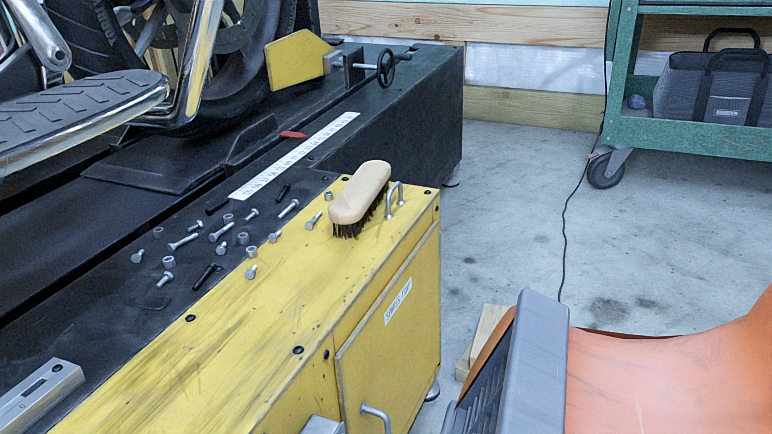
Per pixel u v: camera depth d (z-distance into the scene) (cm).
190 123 112.1
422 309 99.3
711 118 179.8
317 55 143.9
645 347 37.5
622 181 197.2
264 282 79.3
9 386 65.2
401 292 88.2
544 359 33.8
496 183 200.7
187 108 72.9
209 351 68.1
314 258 83.7
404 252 89.2
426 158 167.7
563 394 32.1
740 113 174.9
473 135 238.2
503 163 214.1
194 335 70.7
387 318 84.6
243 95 125.8
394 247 85.2
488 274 155.7
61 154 121.7
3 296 81.2
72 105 58.5
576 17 216.4
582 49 224.3
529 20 223.7
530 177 203.3
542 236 170.4
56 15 88.7
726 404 32.2
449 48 179.5
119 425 59.5
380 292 83.1
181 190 104.6
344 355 73.2
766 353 31.9
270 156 115.7
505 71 239.5
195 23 64.9
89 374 66.0
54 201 105.3
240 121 132.1
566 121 236.3
